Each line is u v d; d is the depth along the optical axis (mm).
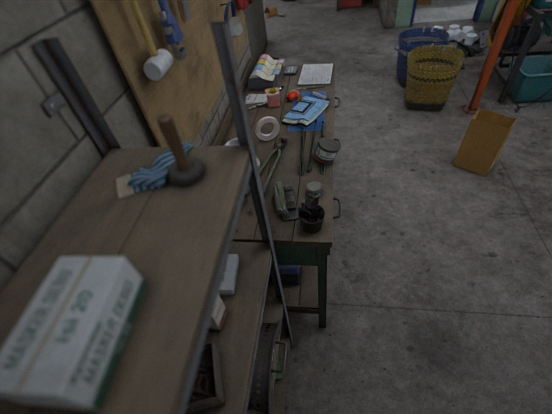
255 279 977
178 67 1139
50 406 410
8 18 570
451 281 1910
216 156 749
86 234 626
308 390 1606
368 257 2093
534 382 1512
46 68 650
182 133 1185
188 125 1233
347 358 1687
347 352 1708
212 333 877
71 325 399
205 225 604
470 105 3047
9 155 579
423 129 2954
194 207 641
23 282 563
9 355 381
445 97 3003
